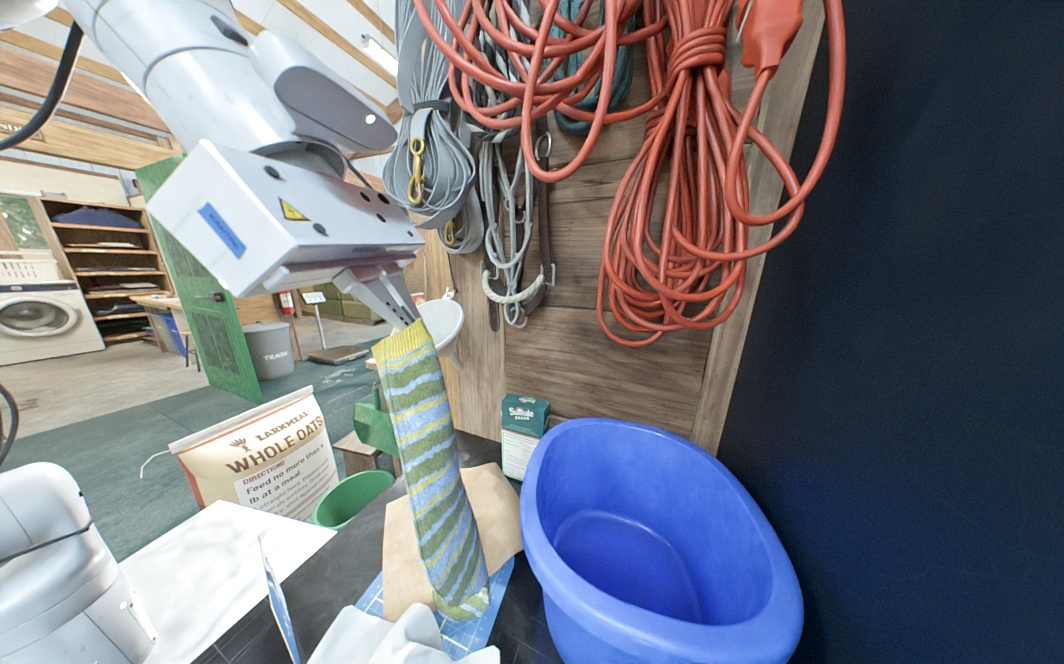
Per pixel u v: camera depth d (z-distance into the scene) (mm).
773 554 224
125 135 3951
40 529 281
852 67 232
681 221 347
